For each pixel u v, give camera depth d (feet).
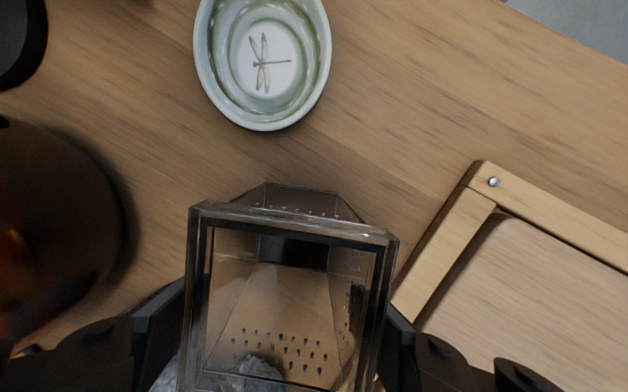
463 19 0.453
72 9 0.494
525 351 0.500
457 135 0.487
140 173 0.543
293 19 0.437
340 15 0.463
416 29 0.459
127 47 0.498
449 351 0.177
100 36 0.498
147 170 0.540
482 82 0.468
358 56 0.472
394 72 0.473
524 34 0.452
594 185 0.489
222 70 0.458
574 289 0.472
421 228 0.524
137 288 0.593
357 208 0.525
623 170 0.482
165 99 0.511
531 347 0.497
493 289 0.482
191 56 0.493
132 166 0.541
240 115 0.445
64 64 0.512
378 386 0.560
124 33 0.494
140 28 0.491
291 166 0.518
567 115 0.471
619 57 2.916
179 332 0.239
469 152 0.491
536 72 0.461
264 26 0.448
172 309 0.215
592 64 0.455
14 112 0.536
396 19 0.458
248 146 0.517
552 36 0.451
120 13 0.489
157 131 0.524
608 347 0.487
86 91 0.519
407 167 0.503
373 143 0.499
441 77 0.470
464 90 0.472
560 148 0.481
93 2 0.489
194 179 0.537
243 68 0.464
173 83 0.504
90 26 0.496
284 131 0.506
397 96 0.480
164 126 0.521
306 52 0.446
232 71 0.463
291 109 0.454
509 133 0.481
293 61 0.455
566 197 0.495
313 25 0.420
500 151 0.487
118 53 0.501
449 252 0.495
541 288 0.476
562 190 0.494
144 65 0.502
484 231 0.485
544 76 0.462
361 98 0.485
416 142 0.493
